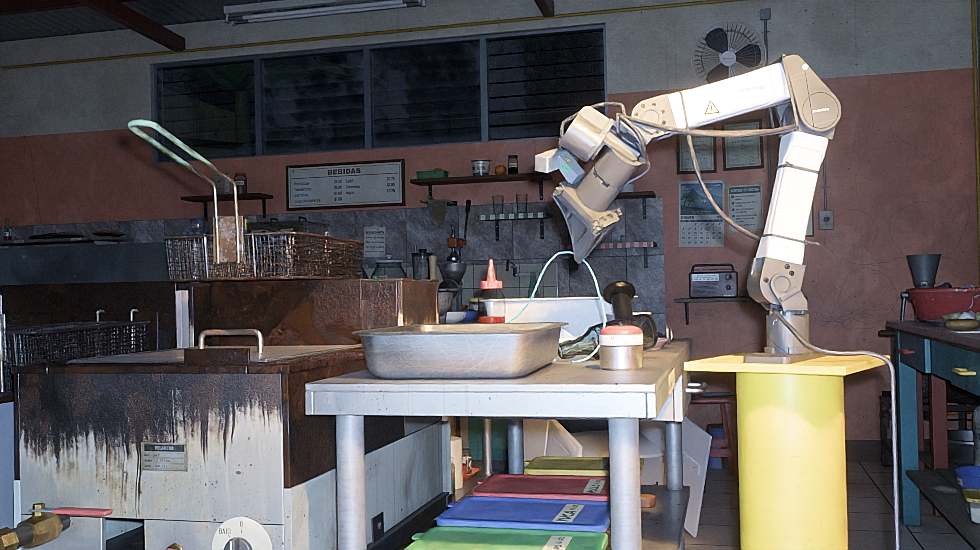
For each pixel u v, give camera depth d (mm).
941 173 5442
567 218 1517
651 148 5842
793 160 1434
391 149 6252
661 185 5825
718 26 5752
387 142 8170
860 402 5535
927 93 5464
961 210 5414
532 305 2037
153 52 6658
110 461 1385
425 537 1389
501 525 1469
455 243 5790
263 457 1326
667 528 1812
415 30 6190
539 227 6007
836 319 5571
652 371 1324
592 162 5929
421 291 1898
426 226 6188
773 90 1431
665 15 5829
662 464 4119
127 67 6739
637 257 5856
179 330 1966
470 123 7992
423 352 1263
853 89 5561
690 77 5789
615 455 1191
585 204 1477
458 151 6141
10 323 2037
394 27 6256
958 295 3693
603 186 1449
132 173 6721
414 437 1828
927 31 5467
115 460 1383
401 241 6229
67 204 6848
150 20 6232
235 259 1656
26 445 1420
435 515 1902
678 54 5808
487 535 1401
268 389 1325
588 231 1510
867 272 5533
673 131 1364
